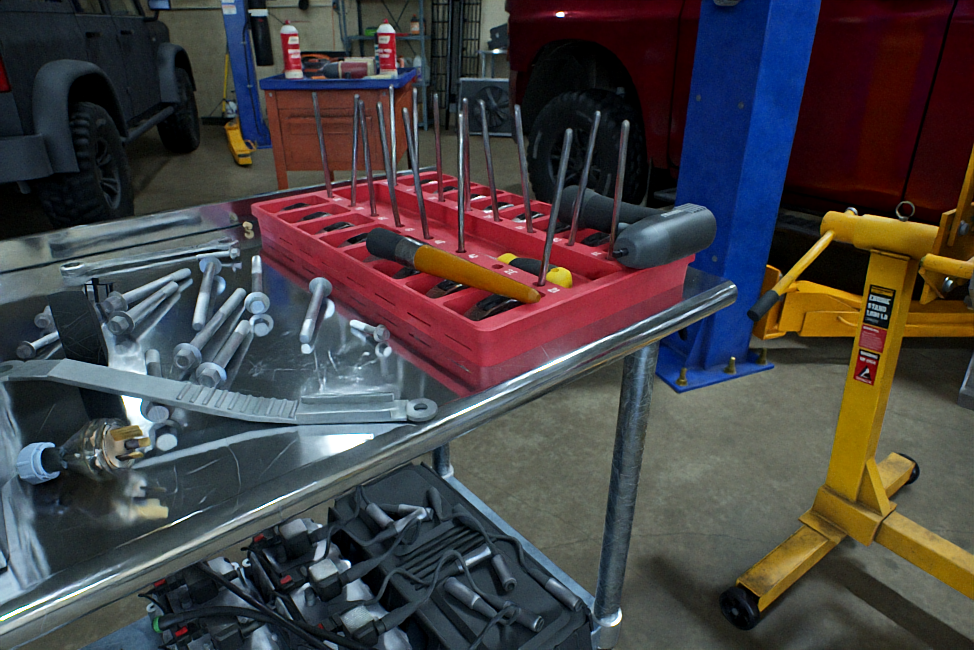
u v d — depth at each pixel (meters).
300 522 1.040
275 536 1.021
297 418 0.464
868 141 2.316
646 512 1.632
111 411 0.481
